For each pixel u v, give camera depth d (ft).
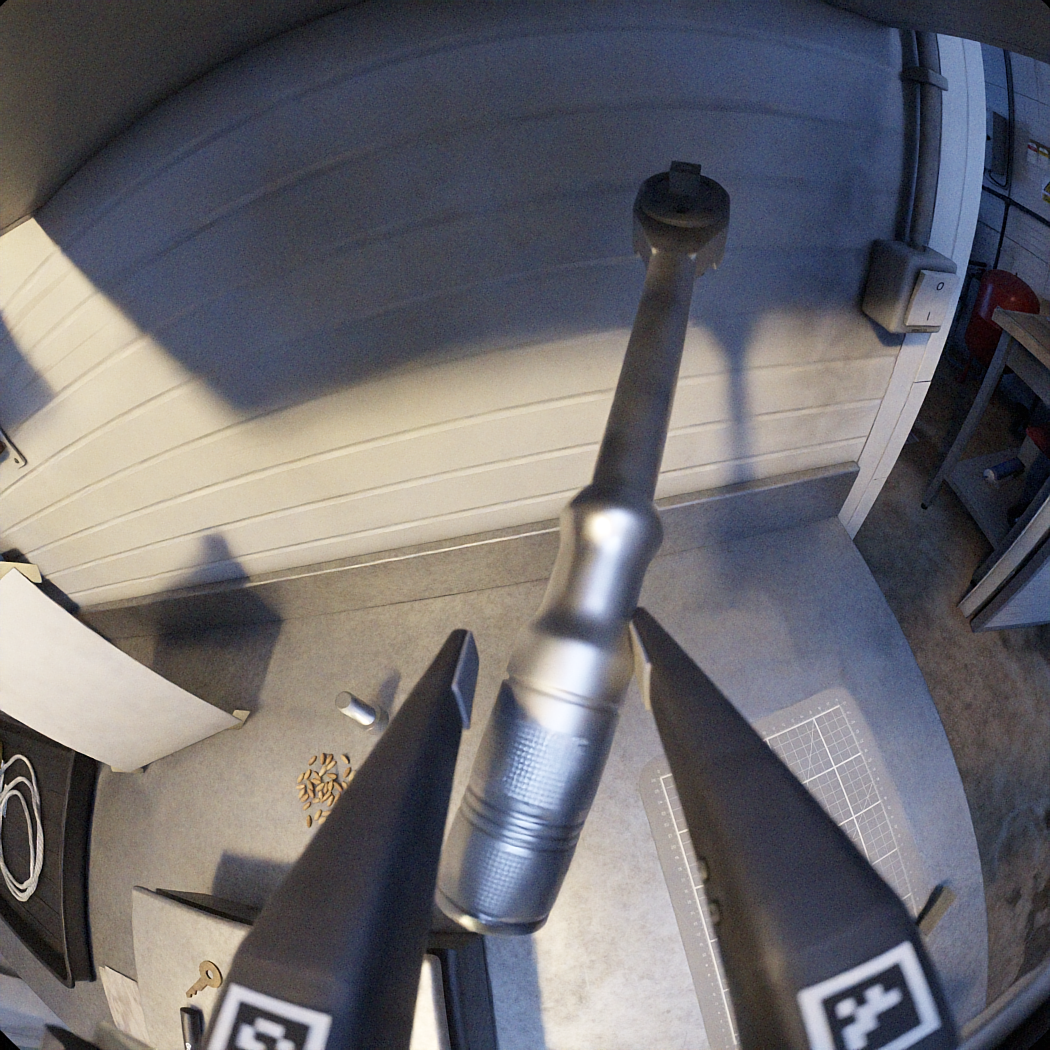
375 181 0.653
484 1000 0.673
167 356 0.824
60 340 0.693
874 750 0.952
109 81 0.207
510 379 1.022
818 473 1.327
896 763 0.909
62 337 0.690
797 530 1.502
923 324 0.768
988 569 3.326
